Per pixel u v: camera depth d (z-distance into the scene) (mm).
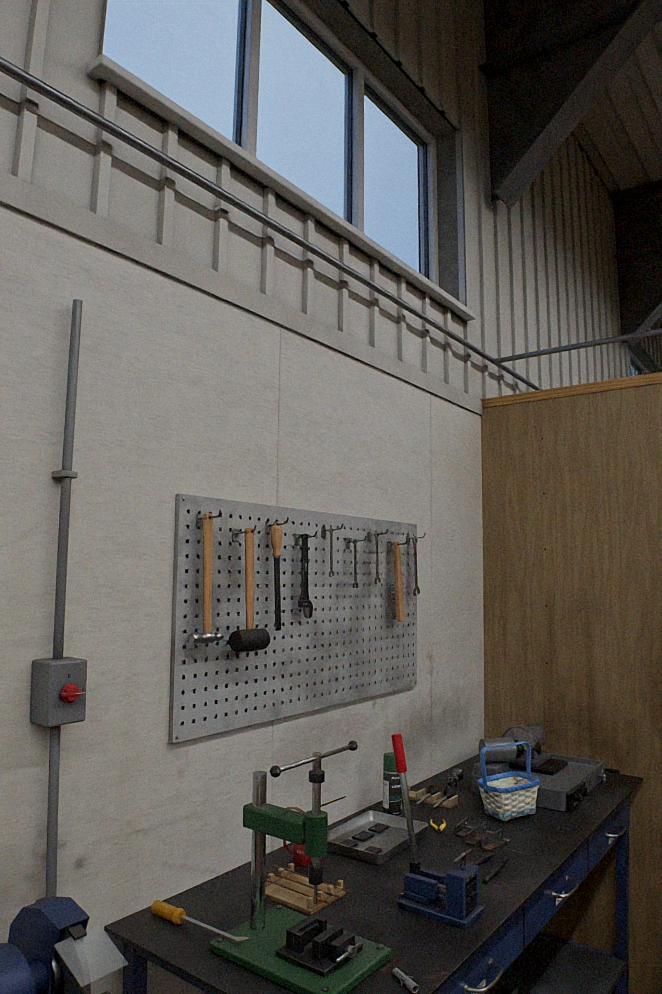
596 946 2701
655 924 2579
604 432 2903
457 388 3120
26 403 1422
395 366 2627
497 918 1538
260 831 1442
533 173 3491
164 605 1685
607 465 2882
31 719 1374
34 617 1408
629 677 2744
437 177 3363
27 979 1034
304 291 2233
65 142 1546
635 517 2793
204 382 1838
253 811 1459
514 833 2071
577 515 2940
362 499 2412
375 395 2522
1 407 1377
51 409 1468
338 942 1304
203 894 1648
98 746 1509
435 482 2856
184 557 1724
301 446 2156
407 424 2697
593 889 2736
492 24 3645
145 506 1657
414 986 1262
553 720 2913
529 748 2301
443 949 1405
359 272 2519
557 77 3384
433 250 3278
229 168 1962
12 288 1408
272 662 1963
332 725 2198
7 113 1431
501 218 3706
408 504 2666
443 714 2798
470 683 3013
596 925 2711
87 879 1460
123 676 1575
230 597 1845
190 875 1691
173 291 1767
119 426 1609
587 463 2935
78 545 1503
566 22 3378
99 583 1540
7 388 1389
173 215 1803
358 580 2334
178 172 1746
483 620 3156
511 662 3054
